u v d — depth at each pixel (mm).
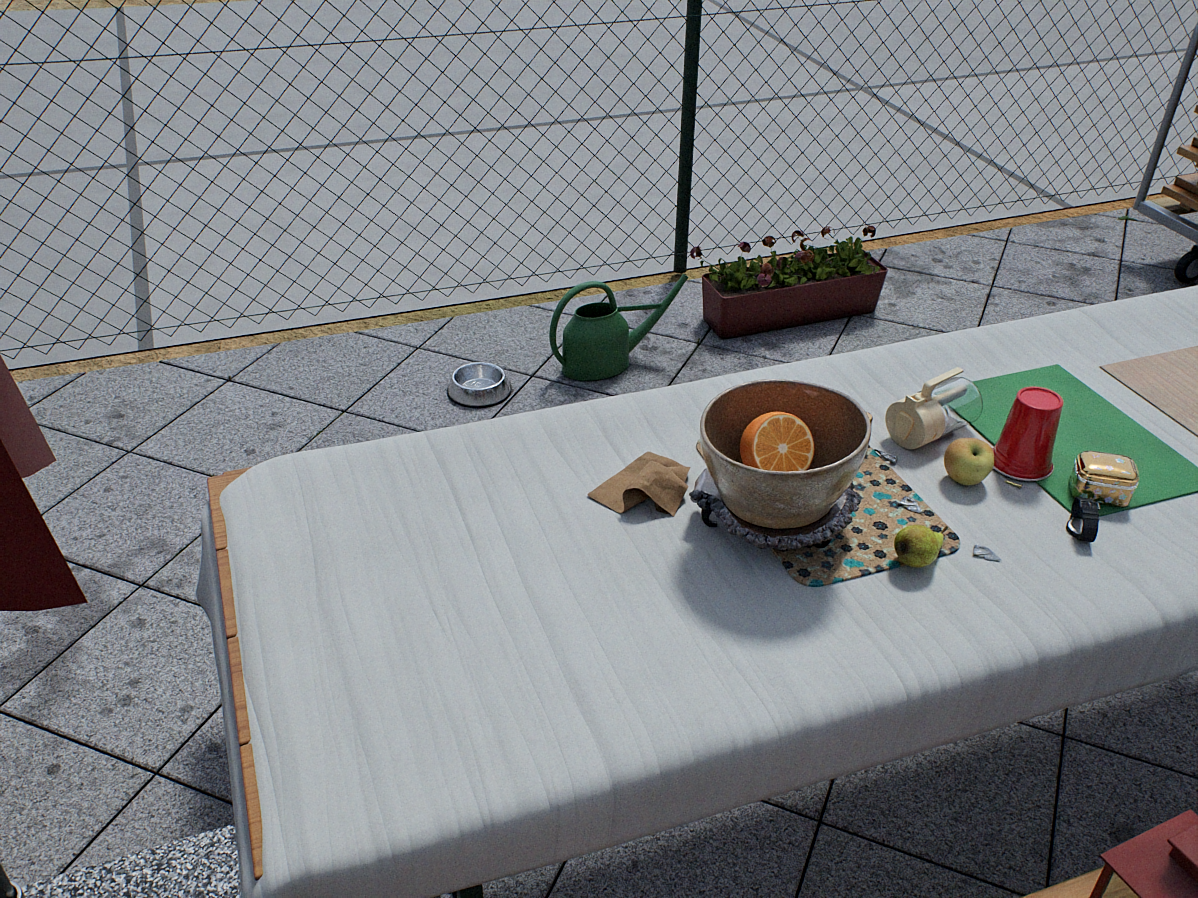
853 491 1506
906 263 3968
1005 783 2126
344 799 1158
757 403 1513
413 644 1342
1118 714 2272
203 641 2387
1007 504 1591
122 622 2430
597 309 3284
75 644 2375
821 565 1467
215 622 1420
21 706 2236
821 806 2074
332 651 1330
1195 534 1542
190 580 2542
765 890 1929
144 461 2910
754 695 1277
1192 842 1193
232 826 1940
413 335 3482
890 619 1389
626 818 1230
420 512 1549
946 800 2091
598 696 1277
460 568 1455
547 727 1238
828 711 1268
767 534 1423
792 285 3504
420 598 1407
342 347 3410
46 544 1044
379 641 1345
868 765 1355
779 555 1482
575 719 1247
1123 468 1562
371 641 1345
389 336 3474
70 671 2313
